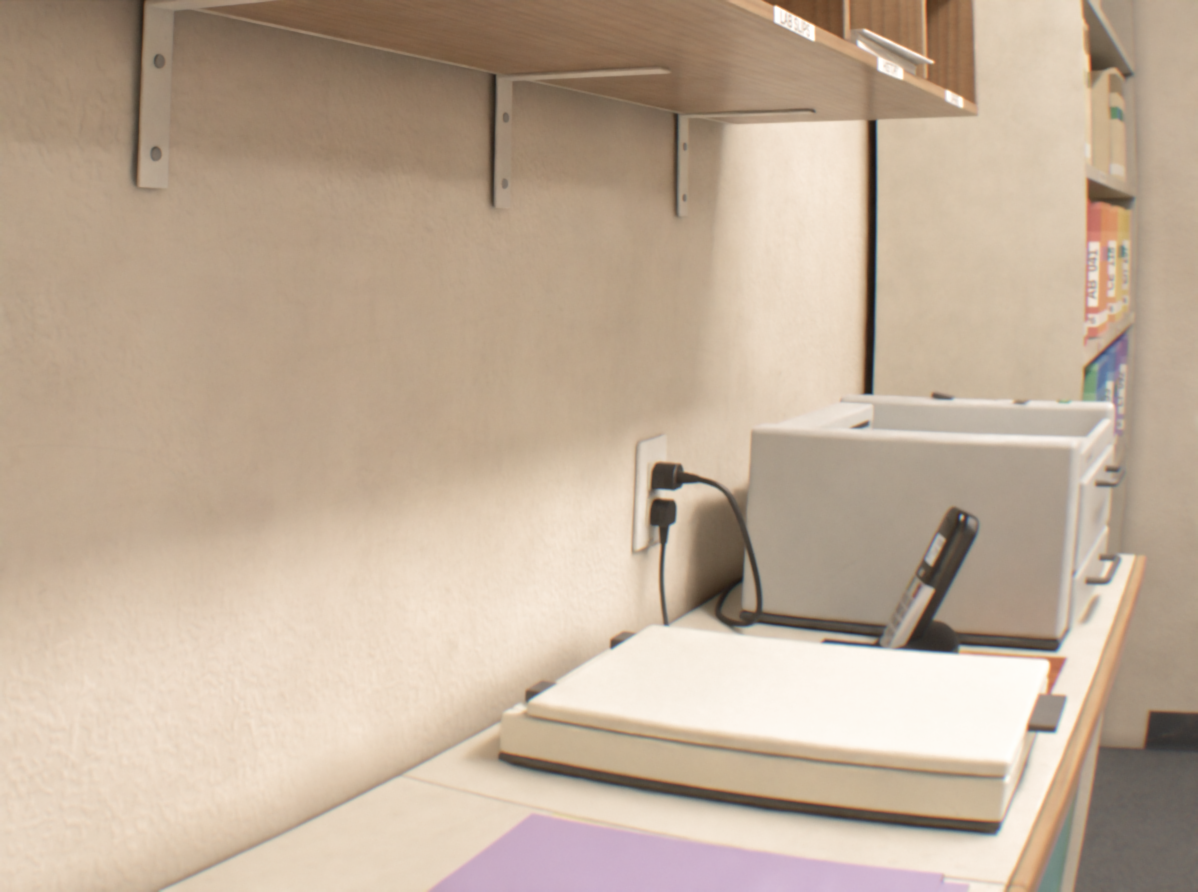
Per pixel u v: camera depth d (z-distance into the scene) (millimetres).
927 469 1320
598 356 1299
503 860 802
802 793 886
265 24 897
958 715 915
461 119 1108
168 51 823
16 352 725
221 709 842
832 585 1363
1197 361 2813
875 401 1671
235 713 852
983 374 1970
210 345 853
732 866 776
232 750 848
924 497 1318
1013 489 1263
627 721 966
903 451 1337
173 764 802
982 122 2012
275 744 884
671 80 1159
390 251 1019
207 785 825
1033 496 1250
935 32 1451
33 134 743
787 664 1080
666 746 947
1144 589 2808
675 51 979
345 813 915
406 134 1042
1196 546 2751
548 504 1210
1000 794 809
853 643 1310
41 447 735
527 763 1004
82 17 776
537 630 1189
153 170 809
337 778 938
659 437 1404
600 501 1297
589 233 1290
